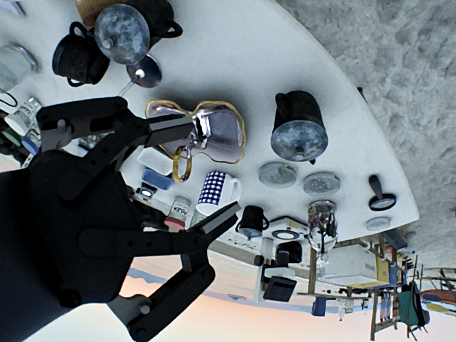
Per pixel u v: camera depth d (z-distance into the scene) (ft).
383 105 3.068
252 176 1.626
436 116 2.664
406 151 3.714
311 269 5.324
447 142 2.988
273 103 1.019
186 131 0.493
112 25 0.508
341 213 1.842
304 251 11.651
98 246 0.237
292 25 0.677
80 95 1.211
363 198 1.549
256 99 1.022
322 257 1.477
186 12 0.702
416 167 3.977
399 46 2.054
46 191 0.234
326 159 1.274
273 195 1.811
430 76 2.171
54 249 0.212
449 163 3.405
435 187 4.281
